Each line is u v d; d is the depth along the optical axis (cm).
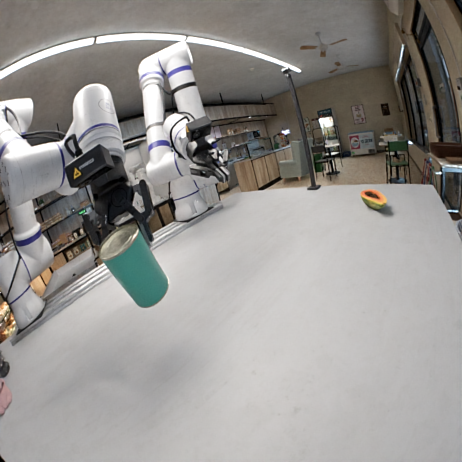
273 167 563.2
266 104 795.4
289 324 30.4
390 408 11.5
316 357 23.0
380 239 40.9
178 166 68.8
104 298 56.4
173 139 57.1
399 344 18.1
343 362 20.5
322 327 27.3
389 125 529.8
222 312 38.3
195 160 51.2
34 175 21.3
